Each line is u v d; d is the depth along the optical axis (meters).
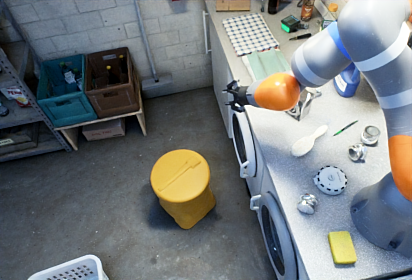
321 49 0.862
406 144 0.777
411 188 0.788
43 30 2.109
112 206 2.221
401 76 0.733
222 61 1.998
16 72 1.887
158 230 2.098
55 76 2.390
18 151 2.443
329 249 1.081
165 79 2.591
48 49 2.225
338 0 1.667
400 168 0.799
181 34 2.353
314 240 1.102
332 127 1.374
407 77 0.731
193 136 2.525
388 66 0.725
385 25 0.689
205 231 2.071
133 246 2.047
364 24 0.693
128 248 2.042
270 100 1.066
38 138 2.507
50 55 2.265
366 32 0.696
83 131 2.471
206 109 2.680
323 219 1.143
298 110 1.360
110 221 2.158
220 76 2.211
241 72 1.612
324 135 1.353
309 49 0.885
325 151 1.307
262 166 1.631
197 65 2.618
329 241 1.083
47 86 2.332
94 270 1.894
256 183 1.884
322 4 1.816
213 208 2.160
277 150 1.326
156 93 2.770
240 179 2.274
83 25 2.139
